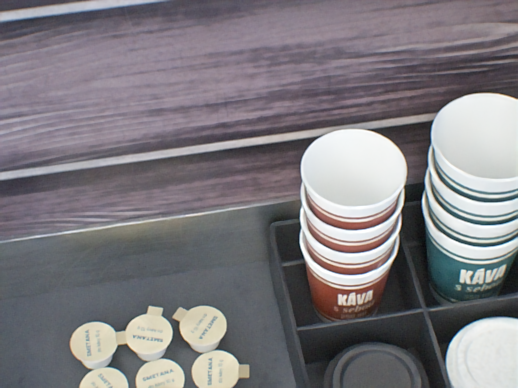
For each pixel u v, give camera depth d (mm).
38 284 1105
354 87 991
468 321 1050
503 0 946
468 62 991
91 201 1042
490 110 995
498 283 1059
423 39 963
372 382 997
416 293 1041
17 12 876
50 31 894
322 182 1009
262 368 1062
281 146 1029
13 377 1061
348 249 981
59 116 960
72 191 1028
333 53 958
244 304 1104
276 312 1098
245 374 1032
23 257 1073
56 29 894
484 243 996
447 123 989
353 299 1035
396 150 972
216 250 1111
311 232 997
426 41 965
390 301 1098
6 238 1055
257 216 1084
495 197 952
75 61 920
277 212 1085
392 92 1002
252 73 960
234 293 1112
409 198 1101
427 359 1035
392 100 1010
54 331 1090
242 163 1037
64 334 1088
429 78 997
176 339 1082
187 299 1109
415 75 992
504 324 1026
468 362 1007
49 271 1094
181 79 952
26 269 1086
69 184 1021
